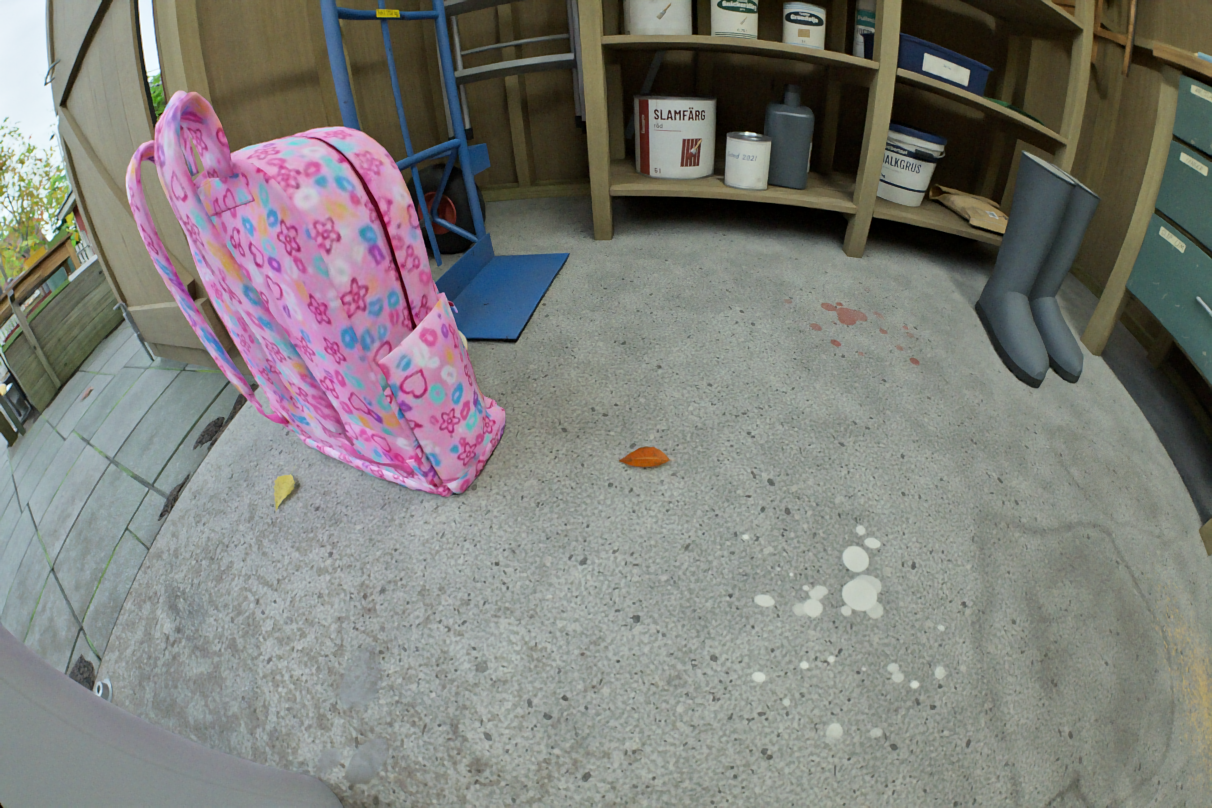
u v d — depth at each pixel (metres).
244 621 0.336
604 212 0.971
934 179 1.113
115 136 0.296
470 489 0.496
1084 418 0.497
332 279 0.277
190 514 0.440
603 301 0.802
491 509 0.475
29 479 0.411
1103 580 0.280
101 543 0.359
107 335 1.157
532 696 0.320
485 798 0.243
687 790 0.250
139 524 0.411
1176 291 0.315
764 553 0.418
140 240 0.445
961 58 0.571
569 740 0.289
